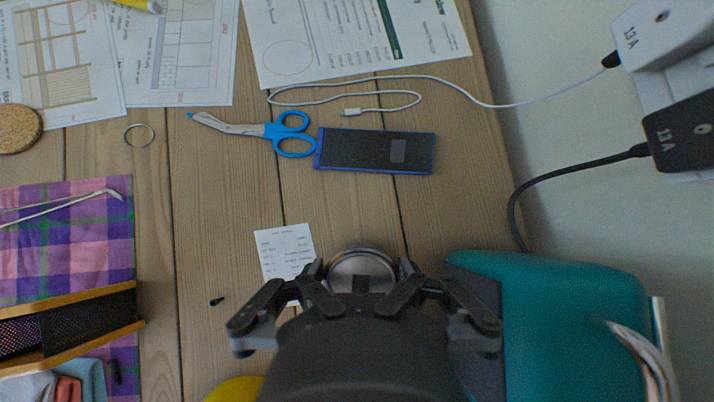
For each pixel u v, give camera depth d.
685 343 0.189
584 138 0.243
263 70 0.345
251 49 0.351
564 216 0.281
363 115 0.330
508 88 0.339
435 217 0.309
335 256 0.209
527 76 0.302
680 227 0.181
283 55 0.347
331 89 0.337
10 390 0.274
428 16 0.344
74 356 0.227
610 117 0.216
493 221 0.305
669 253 0.190
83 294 0.250
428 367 0.075
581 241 0.264
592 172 0.240
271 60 0.347
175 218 0.325
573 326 0.145
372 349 0.076
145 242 0.323
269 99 0.337
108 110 0.348
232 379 0.293
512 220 0.292
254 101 0.341
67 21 0.370
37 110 0.354
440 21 0.342
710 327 0.173
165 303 0.312
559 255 0.297
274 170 0.327
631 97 0.198
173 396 0.297
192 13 0.362
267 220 0.319
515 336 0.154
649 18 0.136
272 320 0.135
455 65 0.333
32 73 0.362
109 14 0.369
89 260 0.322
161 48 0.357
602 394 0.139
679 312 0.190
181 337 0.305
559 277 0.151
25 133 0.343
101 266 0.321
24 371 0.206
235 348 0.123
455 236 0.305
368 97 0.333
